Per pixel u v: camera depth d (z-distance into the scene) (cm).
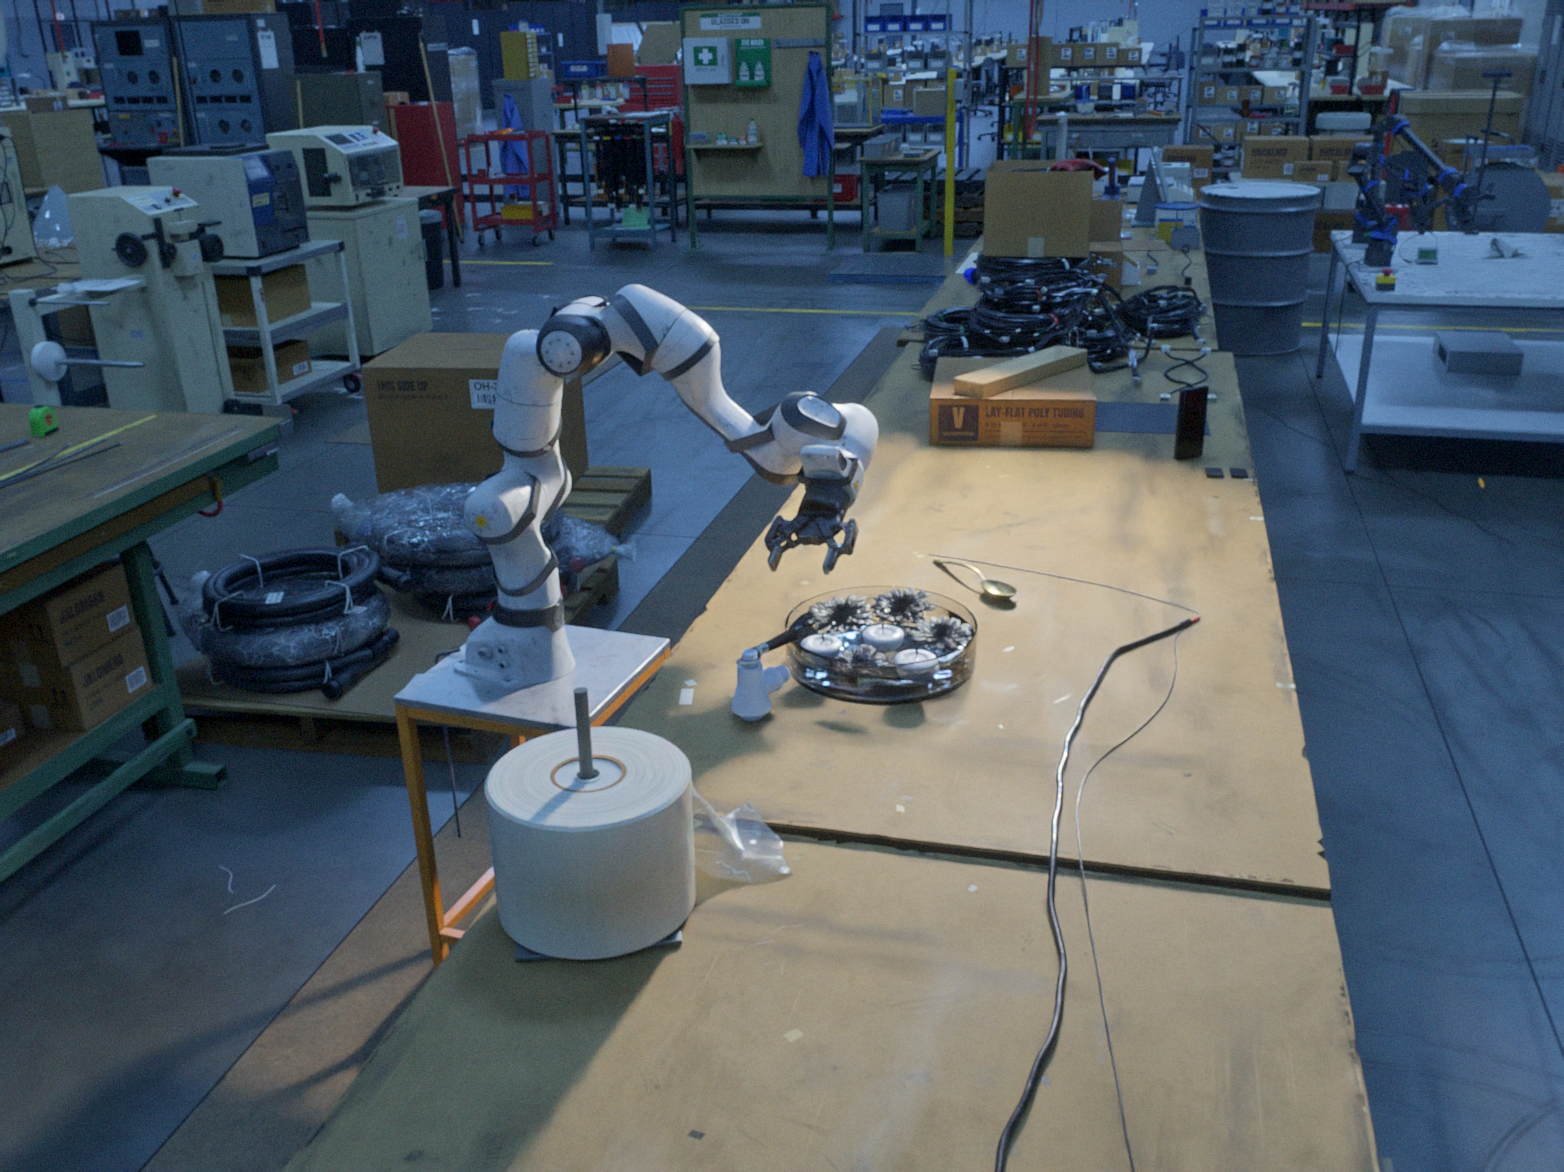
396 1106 132.0
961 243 1162.4
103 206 574.8
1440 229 1159.7
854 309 915.4
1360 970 279.8
